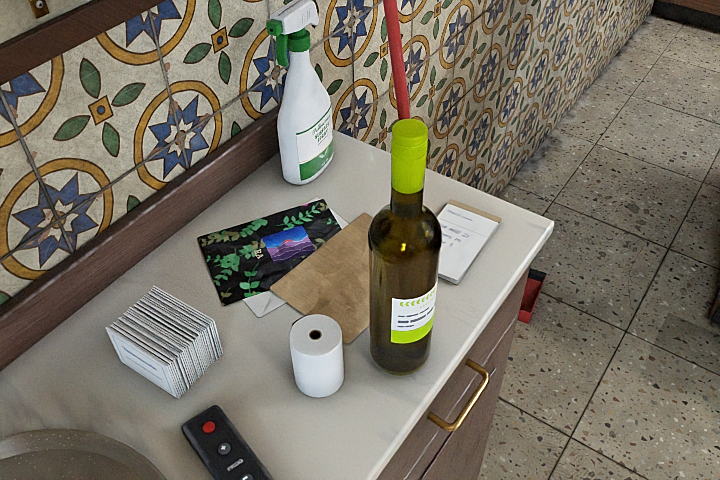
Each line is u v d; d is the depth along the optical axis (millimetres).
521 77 2007
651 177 2375
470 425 1116
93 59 740
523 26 1843
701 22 3152
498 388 1228
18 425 730
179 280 880
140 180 876
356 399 749
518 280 976
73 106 743
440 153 1713
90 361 790
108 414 739
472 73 1674
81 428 727
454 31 1488
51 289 793
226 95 948
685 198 2292
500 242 922
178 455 703
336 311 837
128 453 686
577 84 2617
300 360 707
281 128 946
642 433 1666
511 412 1715
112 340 756
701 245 2131
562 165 2430
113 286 874
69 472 687
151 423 730
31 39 657
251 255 907
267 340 809
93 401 751
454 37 1500
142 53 794
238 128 1000
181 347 726
